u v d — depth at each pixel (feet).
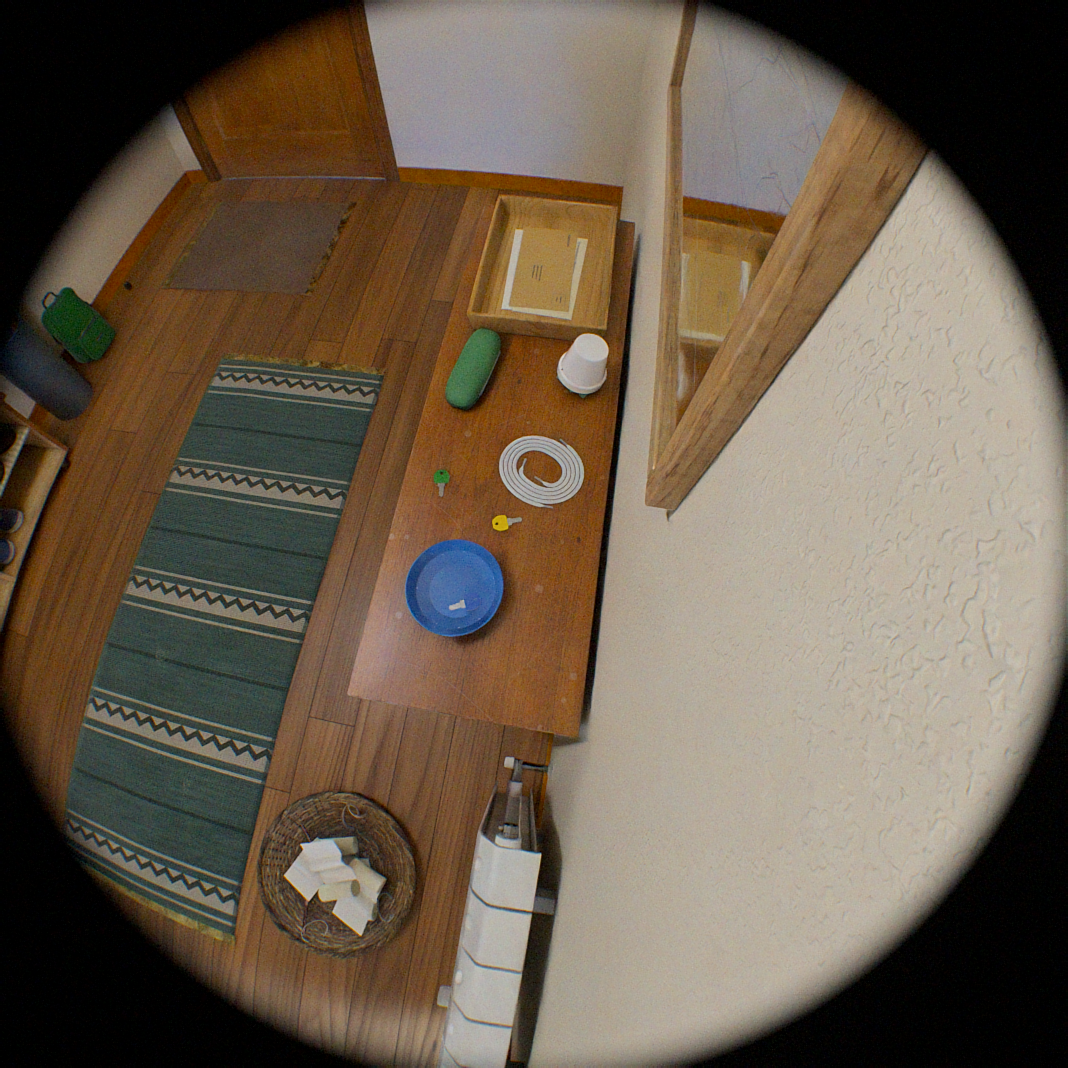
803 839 0.451
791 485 0.623
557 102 5.792
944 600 0.334
